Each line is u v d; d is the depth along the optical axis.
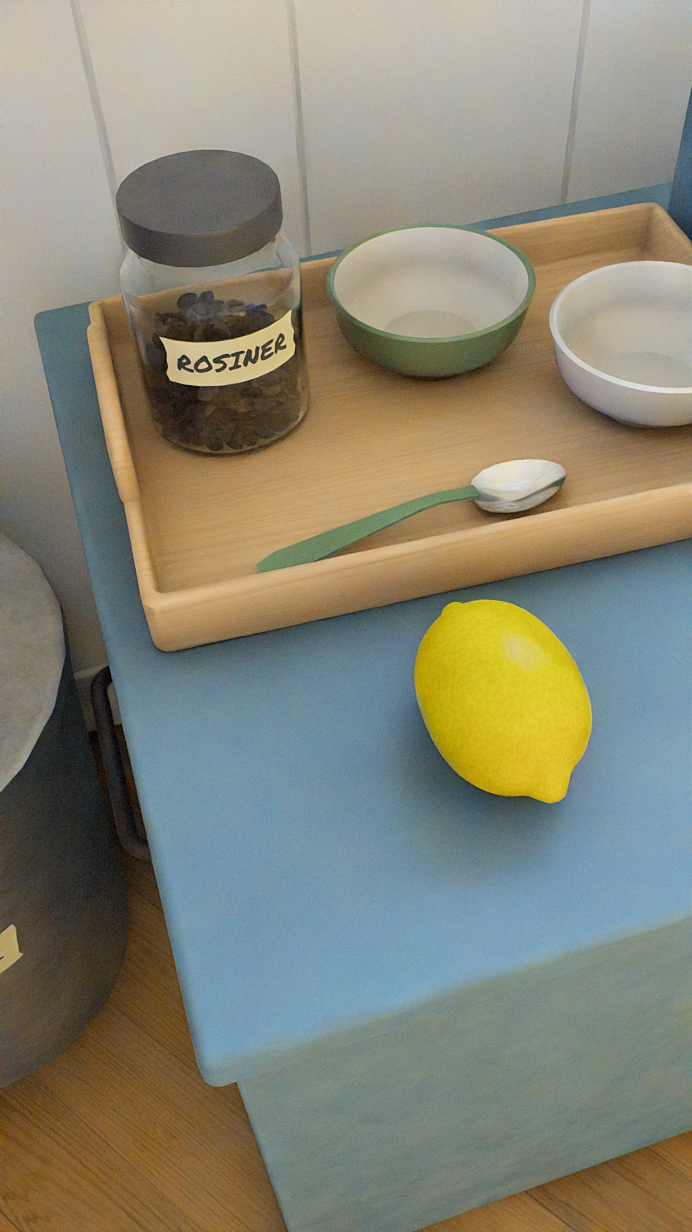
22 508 0.710
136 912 0.785
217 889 0.358
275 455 0.483
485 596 0.434
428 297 0.538
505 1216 0.652
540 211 0.614
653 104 0.634
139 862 0.810
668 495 0.425
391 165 0.612
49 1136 0.690
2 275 0.591
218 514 0.461
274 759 0.389
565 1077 0.488
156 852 0.368
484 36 0.575
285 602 0.414
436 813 0.373
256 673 0.414
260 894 0.356
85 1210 0.663
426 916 0.349
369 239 0.521
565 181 0.655
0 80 0.520
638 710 0.396
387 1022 0.336
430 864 0.361
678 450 0.475
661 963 0.412
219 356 0.438
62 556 0.750
